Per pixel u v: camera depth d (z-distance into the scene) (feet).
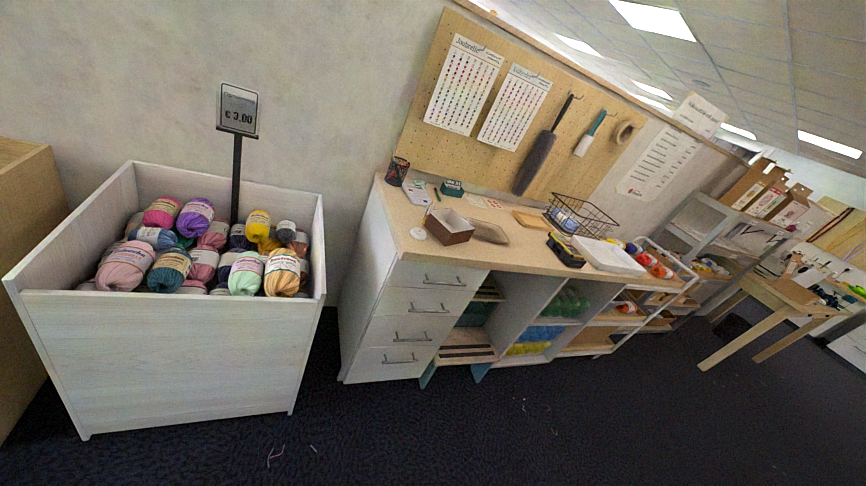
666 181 6.276
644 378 7.635
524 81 3.793
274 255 3.222
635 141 5.336
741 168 6.754
